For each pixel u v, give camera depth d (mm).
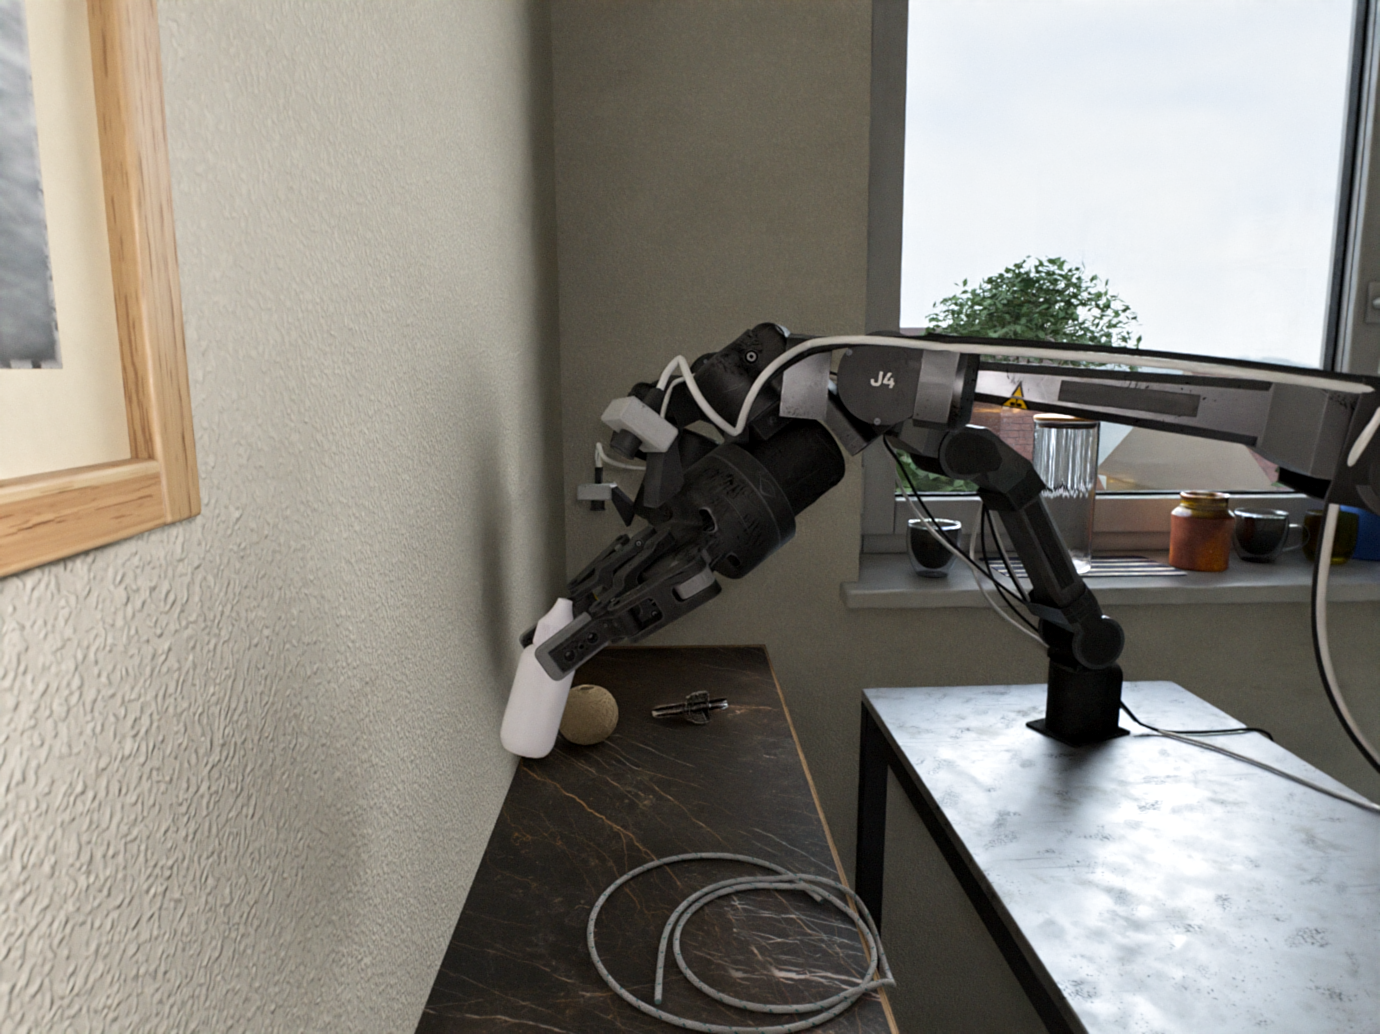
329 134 417
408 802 534
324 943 401
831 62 1231
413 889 541
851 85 1237
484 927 641
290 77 373
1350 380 428
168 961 276
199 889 296
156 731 273
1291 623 1391
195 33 296
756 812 809
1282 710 1417
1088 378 488
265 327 350
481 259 756
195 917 293
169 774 279
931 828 907
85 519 214
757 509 519
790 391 541
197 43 298
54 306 215
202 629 301
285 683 366
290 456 373
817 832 772
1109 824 838
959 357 507
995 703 1149
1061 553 987
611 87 1230
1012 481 956
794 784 863
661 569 506
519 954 610
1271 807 864
